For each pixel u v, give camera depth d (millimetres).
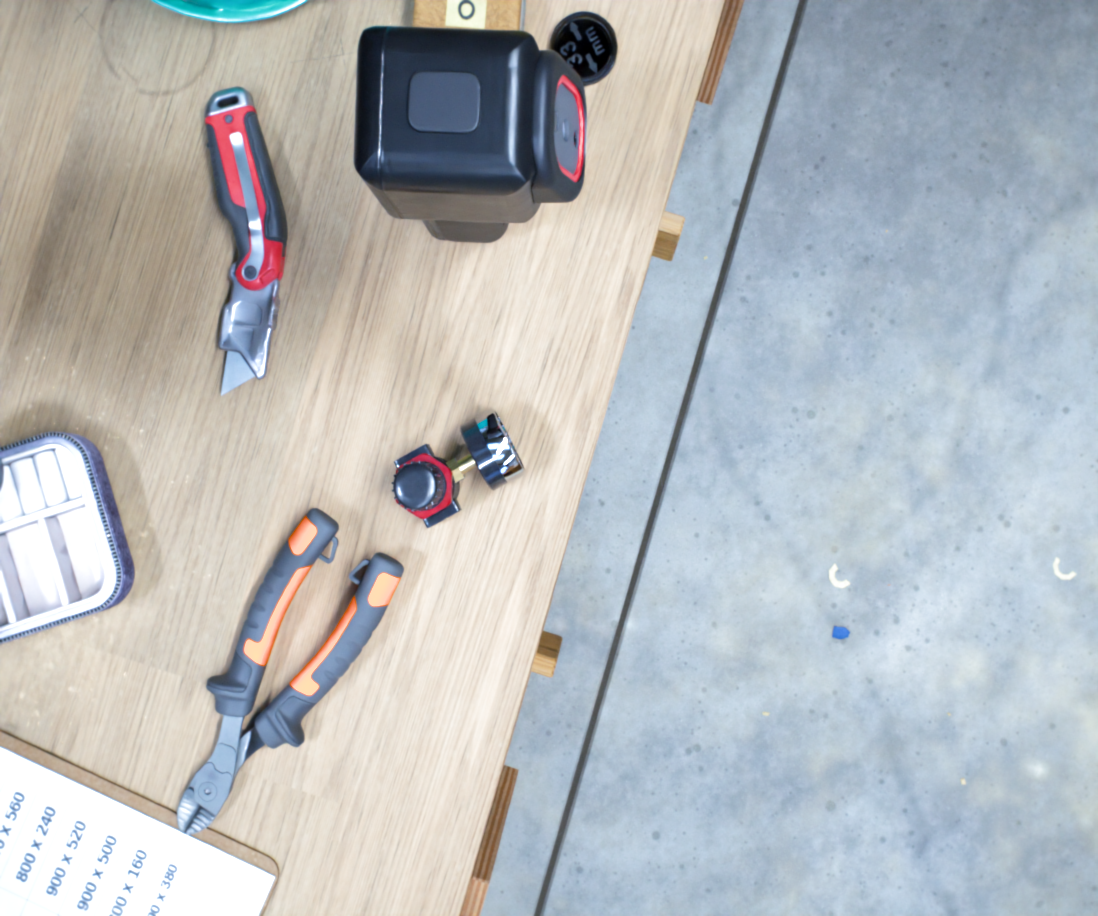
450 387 790
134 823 788
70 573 780
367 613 764
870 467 1485
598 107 788
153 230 796
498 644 787
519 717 1495
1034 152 1482
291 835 790
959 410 1482
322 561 791
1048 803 1475
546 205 789
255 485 793
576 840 1491
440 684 788
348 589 791
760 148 1495
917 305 1485
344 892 789
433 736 788
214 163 777
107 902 789
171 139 797
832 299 1488
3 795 791
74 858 790
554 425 788
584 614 1494
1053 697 1476
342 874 789
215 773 779
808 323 1488
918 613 1482
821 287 1488
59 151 799
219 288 795
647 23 788
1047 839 1475
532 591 787
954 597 1480
